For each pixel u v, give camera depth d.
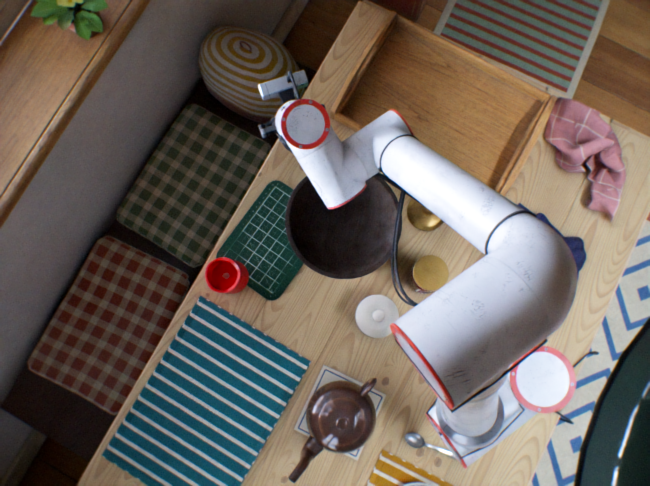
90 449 1.396
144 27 1.229
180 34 1.389
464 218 0.688
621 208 1.191
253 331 1.141
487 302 0.556
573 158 1.168
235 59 1.368
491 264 0.586
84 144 1.235
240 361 1.131
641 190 1.198
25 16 1.125
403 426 1.109
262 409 1.113
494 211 0.658
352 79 1.175
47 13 1.017
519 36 2.090
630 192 1.197
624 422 0.255
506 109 1.225
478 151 1.207
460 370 0.544
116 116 1.302
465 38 2.089
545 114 1.155
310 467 1.095
